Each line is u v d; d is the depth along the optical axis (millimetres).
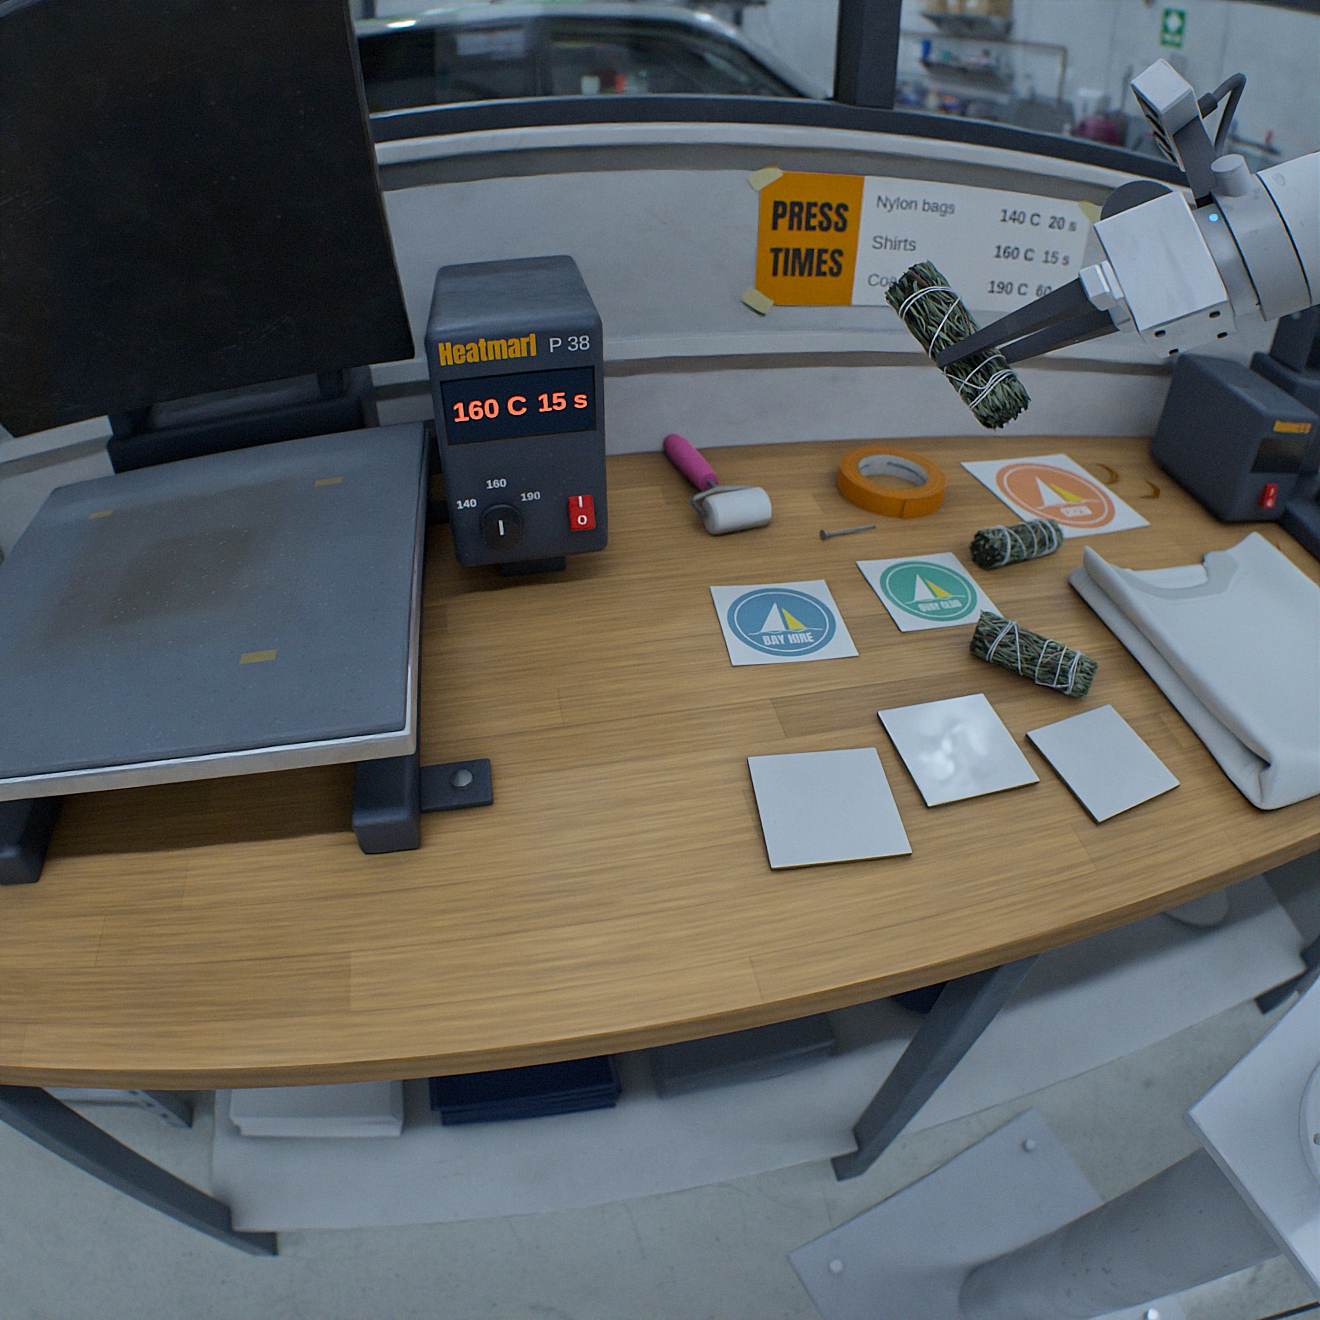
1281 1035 435
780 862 516
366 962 459
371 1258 928
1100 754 585
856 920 490
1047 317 377
